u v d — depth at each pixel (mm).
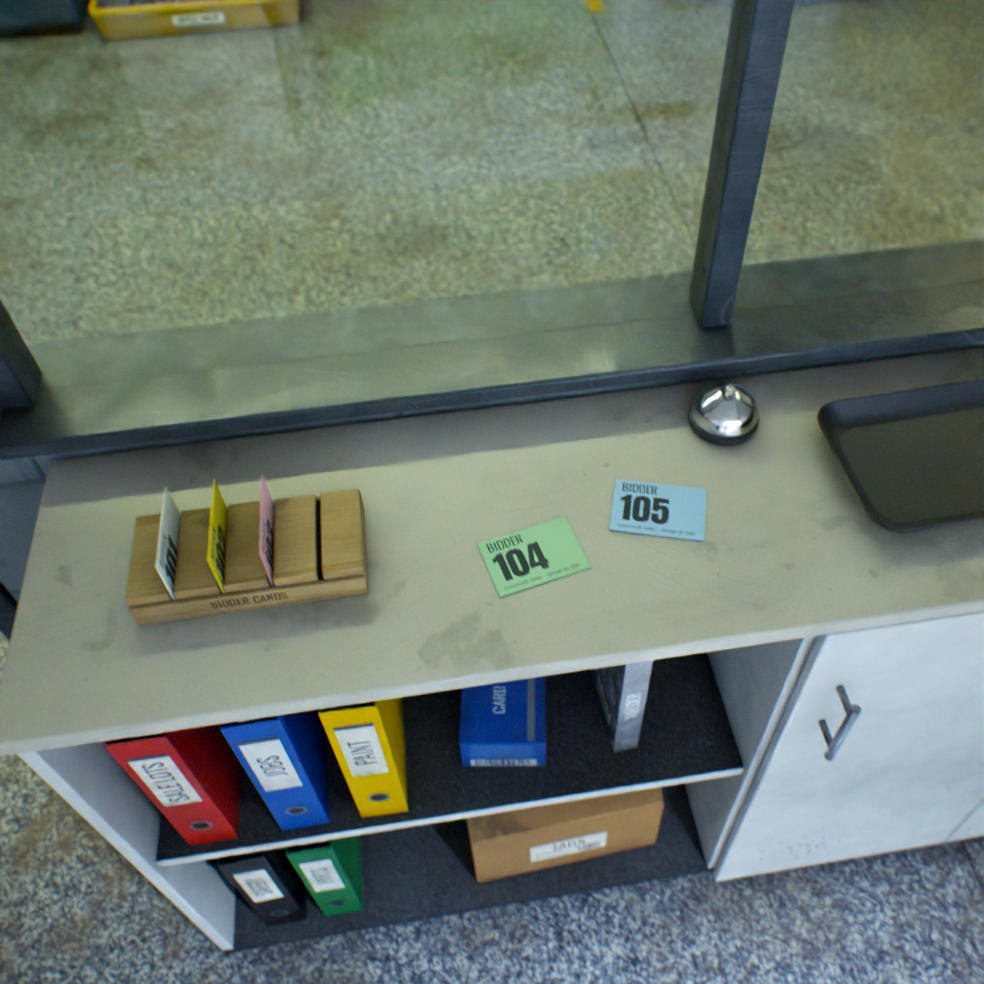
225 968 1606
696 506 1061
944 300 1203
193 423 1084
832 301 1204
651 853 1650
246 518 1009
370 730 1086
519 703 1302
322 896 1507
